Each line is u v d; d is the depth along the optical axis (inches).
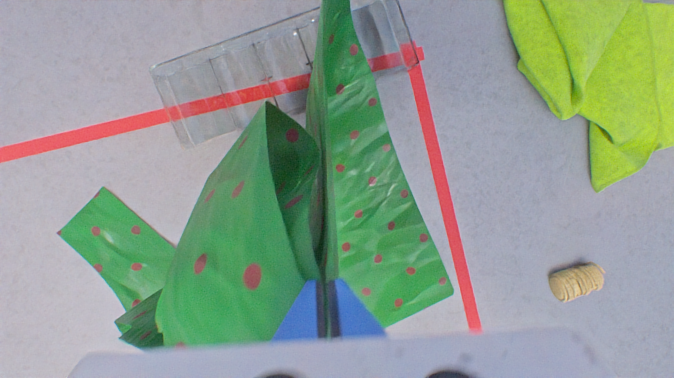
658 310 16.25
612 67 14.69
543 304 15.73
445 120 14.76
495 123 14.95
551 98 13.97
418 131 14.69
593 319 16.00
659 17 14.71
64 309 13.99
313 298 4.02
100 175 13.74
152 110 13.74
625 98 14.44
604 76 14.66
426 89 14.59
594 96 14.42
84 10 13.27
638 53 14.58
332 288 4.31
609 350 16.18
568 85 13.64
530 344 2.11
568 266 15.71
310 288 4.24
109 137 13.67
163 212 14.05
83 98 13.49
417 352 2.05
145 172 13.88
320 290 4.28
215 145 14.03
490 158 15.04
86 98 13.50
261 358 2.02
